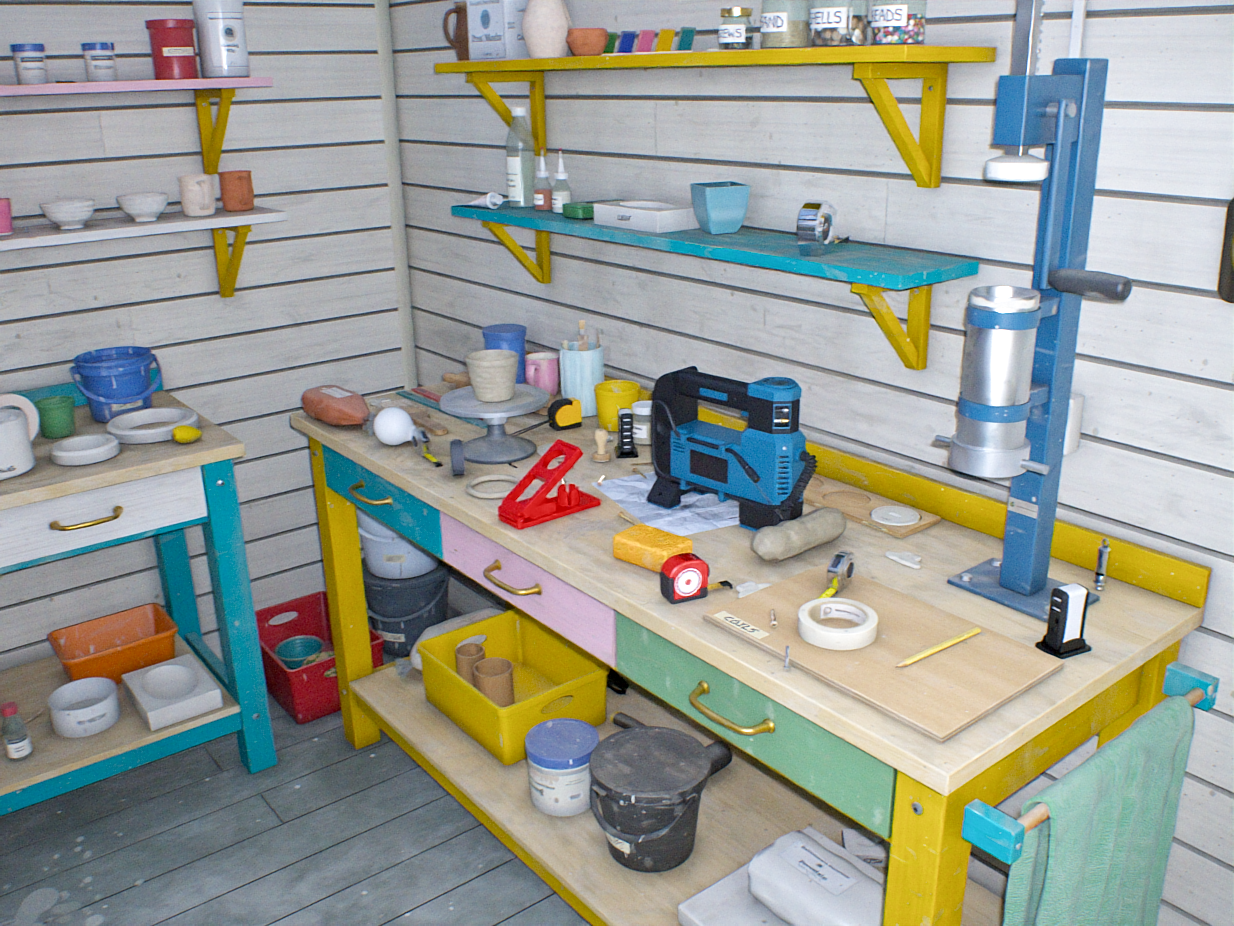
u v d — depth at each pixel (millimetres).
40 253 2592
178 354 2862
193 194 2625
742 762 2356
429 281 3137
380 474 2189
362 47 2960
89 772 2423
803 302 2034
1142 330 1533
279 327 3023
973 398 1395
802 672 1395
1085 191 1386
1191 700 1445
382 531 3057
